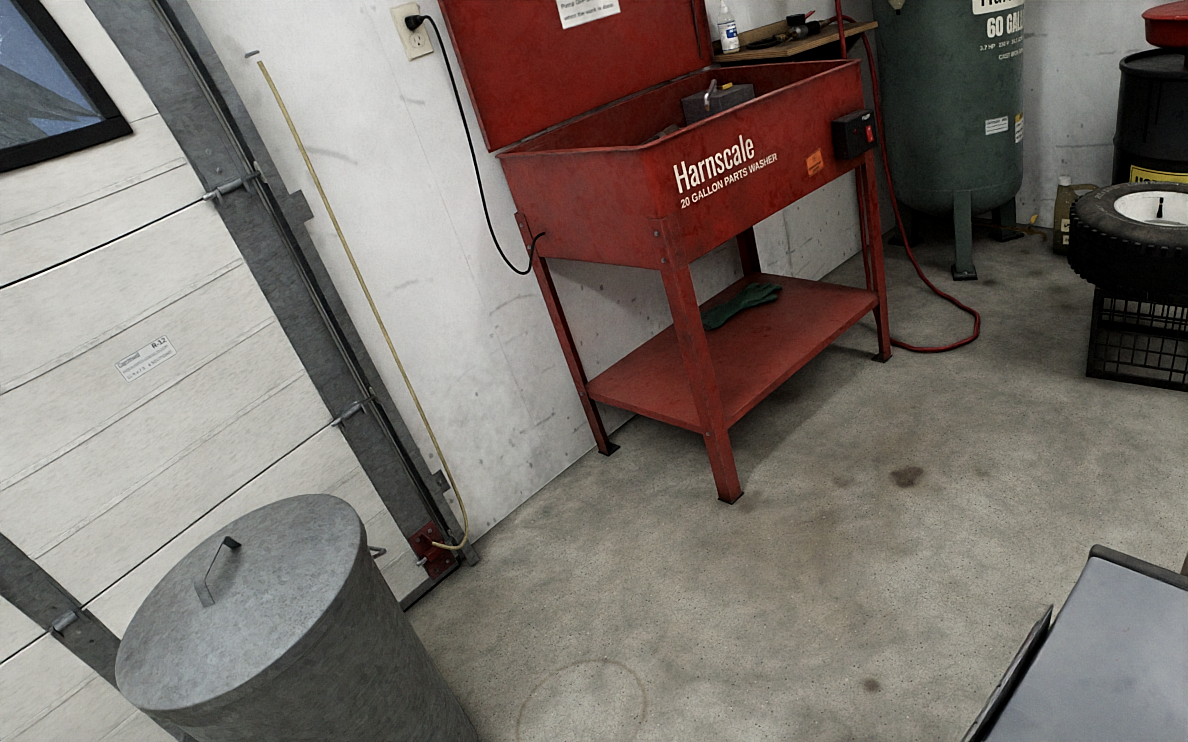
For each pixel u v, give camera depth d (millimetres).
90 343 1103
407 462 1716
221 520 1398
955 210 2412
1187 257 1545
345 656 1055
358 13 1264
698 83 1920
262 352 1348
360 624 1083
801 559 1698
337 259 1440
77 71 971
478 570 1911
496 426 1926
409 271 1579
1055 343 2144
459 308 1714
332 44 1253
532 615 1747
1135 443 1746
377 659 1125
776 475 1938
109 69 998
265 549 1078
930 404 2032
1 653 1146
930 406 2026
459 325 1732
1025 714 376
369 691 1113
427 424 1686
